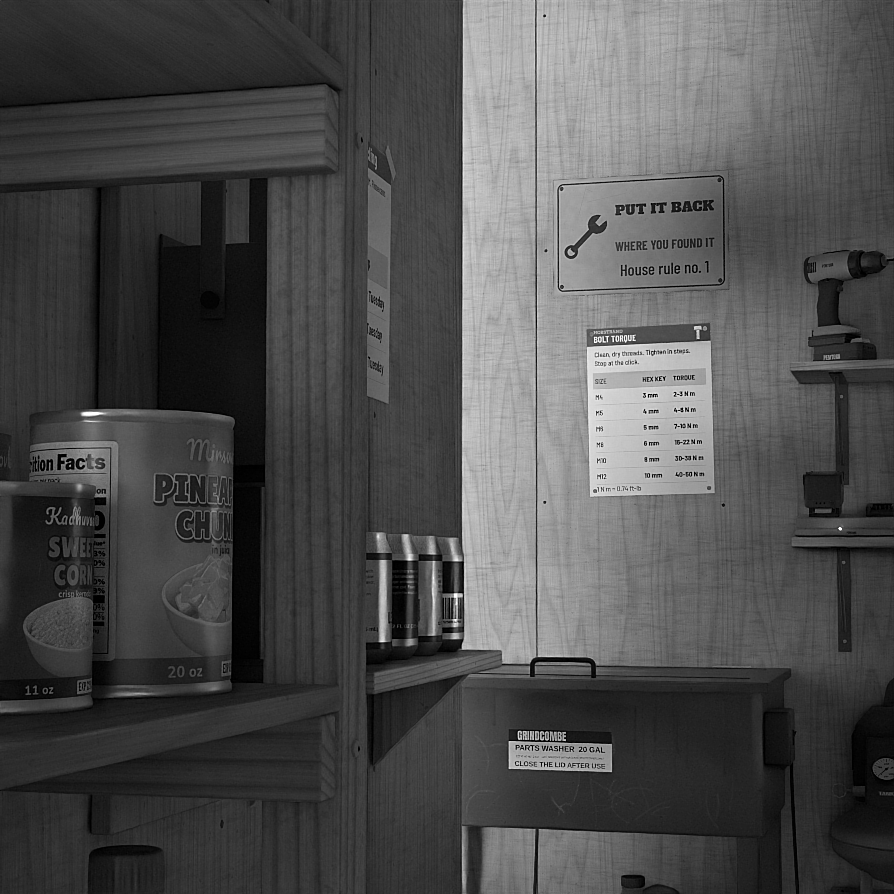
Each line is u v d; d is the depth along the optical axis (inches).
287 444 32.16
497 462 162.56
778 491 155.74
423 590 72.04
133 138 32.54
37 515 25.18
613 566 159.13
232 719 26.77
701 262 158.76
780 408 156.17
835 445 154.60
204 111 32.21
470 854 160.82
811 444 155.27
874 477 153.68
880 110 155.61
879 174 155.27
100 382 52.20
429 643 72.05
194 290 54.48
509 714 136.24
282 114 31.80
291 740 30.98
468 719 137.06
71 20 28.20
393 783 79.84
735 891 154.47
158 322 54.79
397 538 69.10
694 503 157.60
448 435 89.71
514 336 162.92
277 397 32.27
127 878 28.92
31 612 25.05
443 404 88.90
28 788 32.24
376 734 76.71
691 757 132.41
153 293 54.48
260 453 53.56
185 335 54.46
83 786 31.96
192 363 54.34
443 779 87.76
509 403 162.63
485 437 163.01
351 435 32.37
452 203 91.19
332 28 32.46
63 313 50.56
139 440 28.38
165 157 32.35
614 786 133.77
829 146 156.56
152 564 28.31
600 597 159.25
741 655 155.65
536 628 160.65
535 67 164.12
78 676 25.65
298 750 30.94
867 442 154.03
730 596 156.24
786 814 153.76
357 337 32.80
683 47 160.57
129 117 32.59
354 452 32.52
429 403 86.48
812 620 154.26
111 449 28.33
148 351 54.07
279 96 31.84
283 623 31.96
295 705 29.36
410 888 82.09
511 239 163.61
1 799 46.83
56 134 32.96
